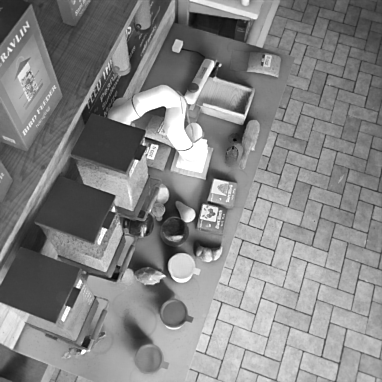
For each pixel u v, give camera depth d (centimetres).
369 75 381.8
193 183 246.6
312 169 346.4
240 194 244.4
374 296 309.0
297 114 365.6
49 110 120.5
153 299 221.8
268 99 268.7
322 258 318.9
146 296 222.3
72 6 129.2
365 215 332.3
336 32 399.8
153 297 222.2
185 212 232.8
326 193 338.7
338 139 357.0
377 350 295.3
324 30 400.4
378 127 361.9
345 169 346.9
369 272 315.5
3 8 97.1
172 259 220.8
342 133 359.3
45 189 190.2
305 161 349.0
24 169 115.8
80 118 200.7
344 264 317.5
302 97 372.2
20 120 109.6
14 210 111.4
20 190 113.5
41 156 117.3
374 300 307.9
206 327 299.5
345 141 356.5
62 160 197.0
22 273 153.2
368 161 349.7
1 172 108.0
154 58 274.1
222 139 257.6
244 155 245.5
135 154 171.7
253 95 266.0
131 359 210.9
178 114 206.5
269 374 288.6
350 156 351.3
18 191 113.4
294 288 310.4
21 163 116.5
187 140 212.1
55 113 122.5
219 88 264.4
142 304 220.8
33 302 149.4
